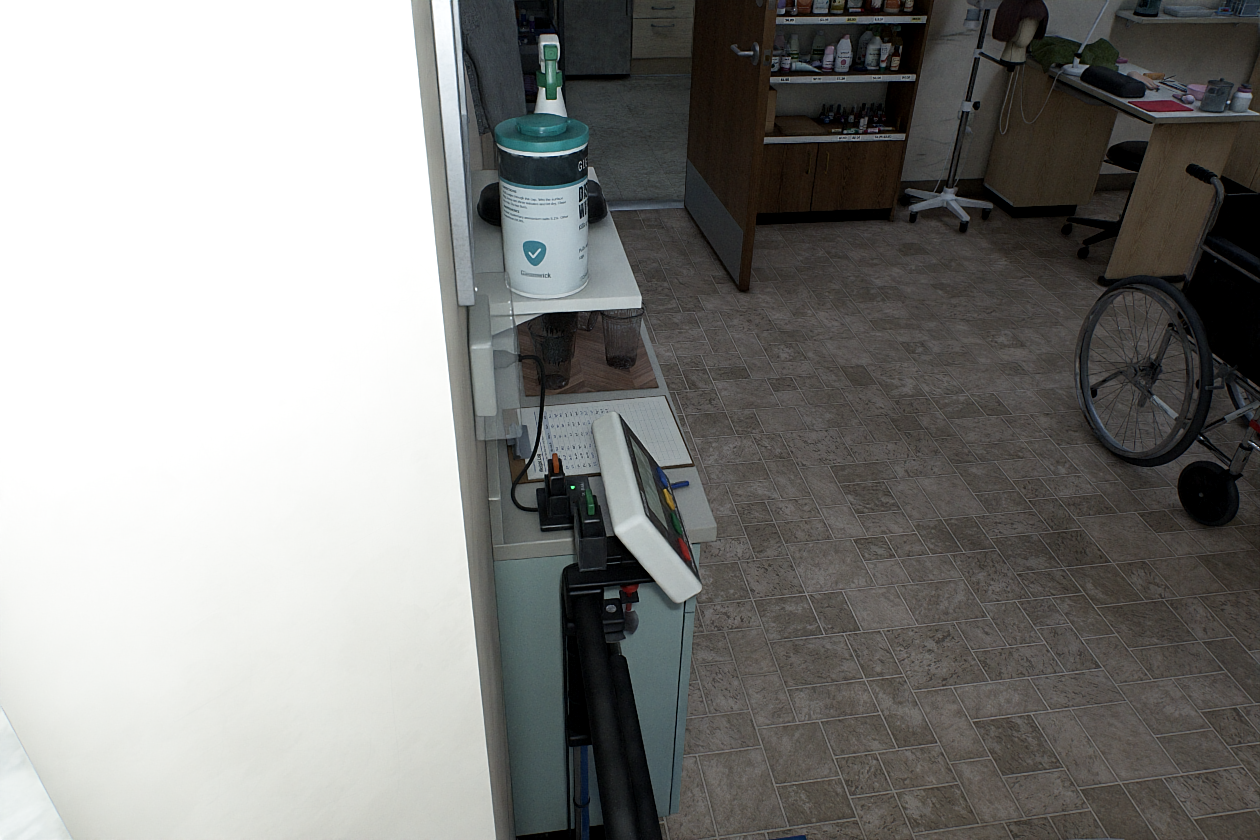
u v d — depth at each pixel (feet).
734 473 9.751
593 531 3.574
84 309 1.065
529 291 3.931
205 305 1.166
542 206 3.715
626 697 3.966
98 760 1.327
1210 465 8.964
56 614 1.192
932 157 16.392
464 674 1.865
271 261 1.206
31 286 1.016
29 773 1.179
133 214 1.061
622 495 3.351
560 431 5.402
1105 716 7.221
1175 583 8.488
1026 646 7.811
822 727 7.081
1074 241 15.228
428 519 1.610
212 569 1.334
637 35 23.104
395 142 1.265
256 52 1.086
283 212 1.190
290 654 1.508
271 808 1.623
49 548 1.150
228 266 1.167
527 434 5.360
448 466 1.592
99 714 1.298
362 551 1.529
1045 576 8.531
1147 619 8.101
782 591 8.299
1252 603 8.292
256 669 1.469
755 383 11.280
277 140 1.146
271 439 1.316
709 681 7.431
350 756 1.717
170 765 1.424
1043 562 8.690
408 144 1.281
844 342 12.191
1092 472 9.894
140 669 1.316
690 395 11.021
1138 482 9.762
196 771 1.466
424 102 1.360
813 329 12.477
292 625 1.486
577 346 6.258
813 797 6.579
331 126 1.189
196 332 1.172
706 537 4.773
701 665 7.567
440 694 1.836
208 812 1.520
